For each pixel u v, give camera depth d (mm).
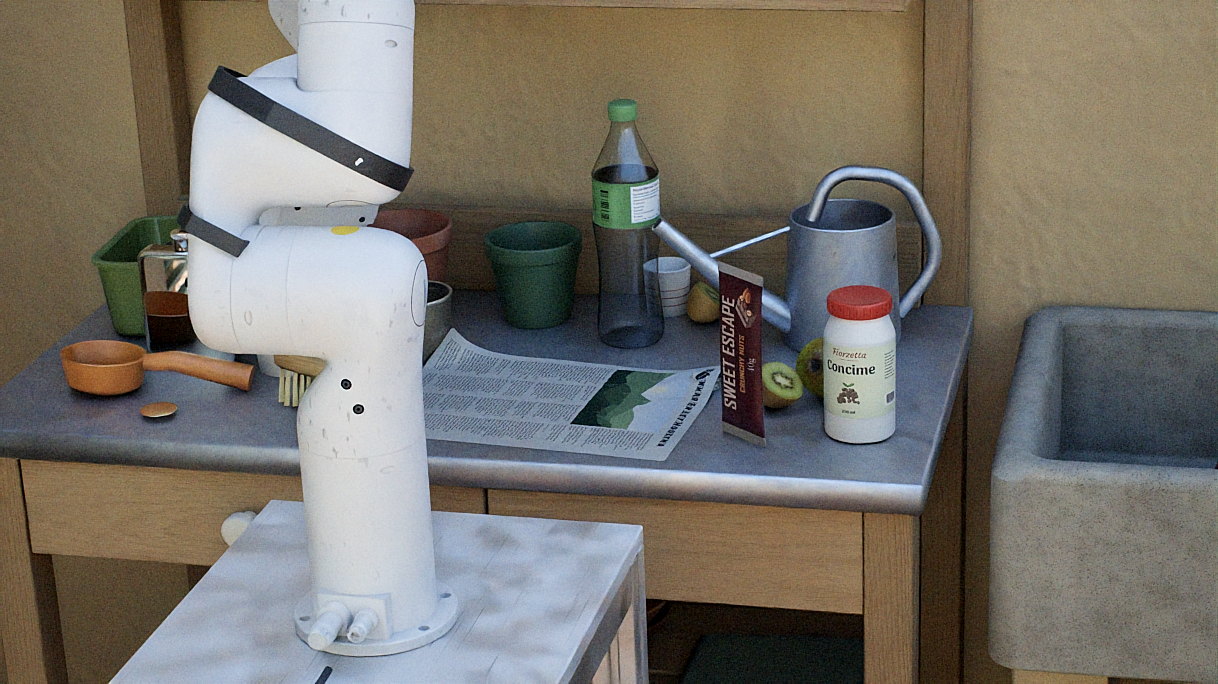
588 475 2181
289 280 1752
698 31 2541
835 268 2363
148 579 2944
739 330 2168
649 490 2173
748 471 2152
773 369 2274
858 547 2170
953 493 2603
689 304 2486
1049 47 2463
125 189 2763
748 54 2538
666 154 2598
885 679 2208
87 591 2971
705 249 2547
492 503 2240
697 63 2554
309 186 1764
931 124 2464
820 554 2181
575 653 1829
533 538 2012
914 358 2390
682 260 2539
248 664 1826
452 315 2555
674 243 2381
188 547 2331
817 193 2383
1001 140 2508
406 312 1760
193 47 2681
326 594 1832
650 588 2233
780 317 2414
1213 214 2485
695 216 2543
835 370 2181
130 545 2345
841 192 2568
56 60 2725
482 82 2617
